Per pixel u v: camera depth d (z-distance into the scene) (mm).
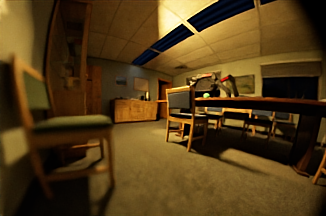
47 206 368
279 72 986
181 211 385
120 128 2525
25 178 364
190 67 3252
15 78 269
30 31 352
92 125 468
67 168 752
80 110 895
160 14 1173
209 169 702
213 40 1521
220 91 2665
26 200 313
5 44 209
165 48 2255
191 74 3603
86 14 685
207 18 1011
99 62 2924
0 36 168
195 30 1384
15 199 248
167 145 1339
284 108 465
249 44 1159
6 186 225
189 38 1680
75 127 434
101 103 3086
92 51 2426
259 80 1514
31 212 303
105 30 1621
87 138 470
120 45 2228
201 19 1075
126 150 1195
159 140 1567
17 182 296
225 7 676
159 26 1478
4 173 234
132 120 3365
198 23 1186
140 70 3685
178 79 4278
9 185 242
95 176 690
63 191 499
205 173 660
